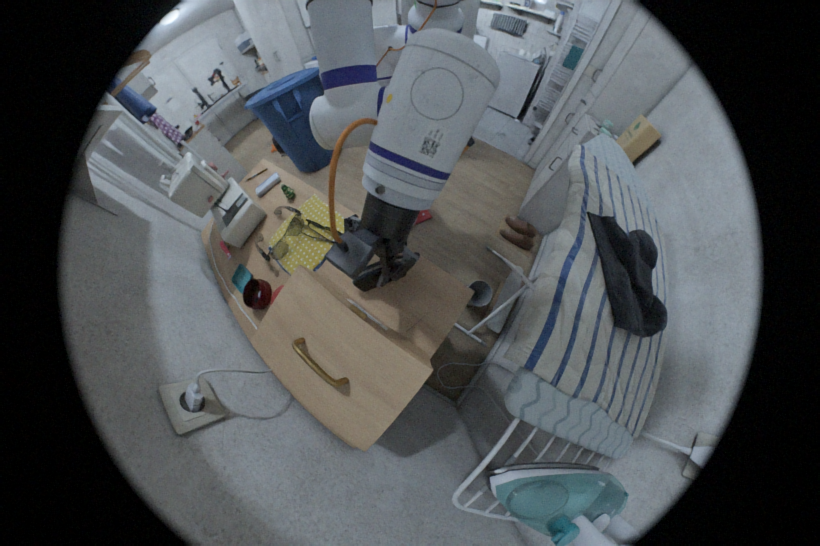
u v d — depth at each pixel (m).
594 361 0.140
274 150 1.656
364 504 0.131
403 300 0.333
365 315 0.226
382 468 0.228
